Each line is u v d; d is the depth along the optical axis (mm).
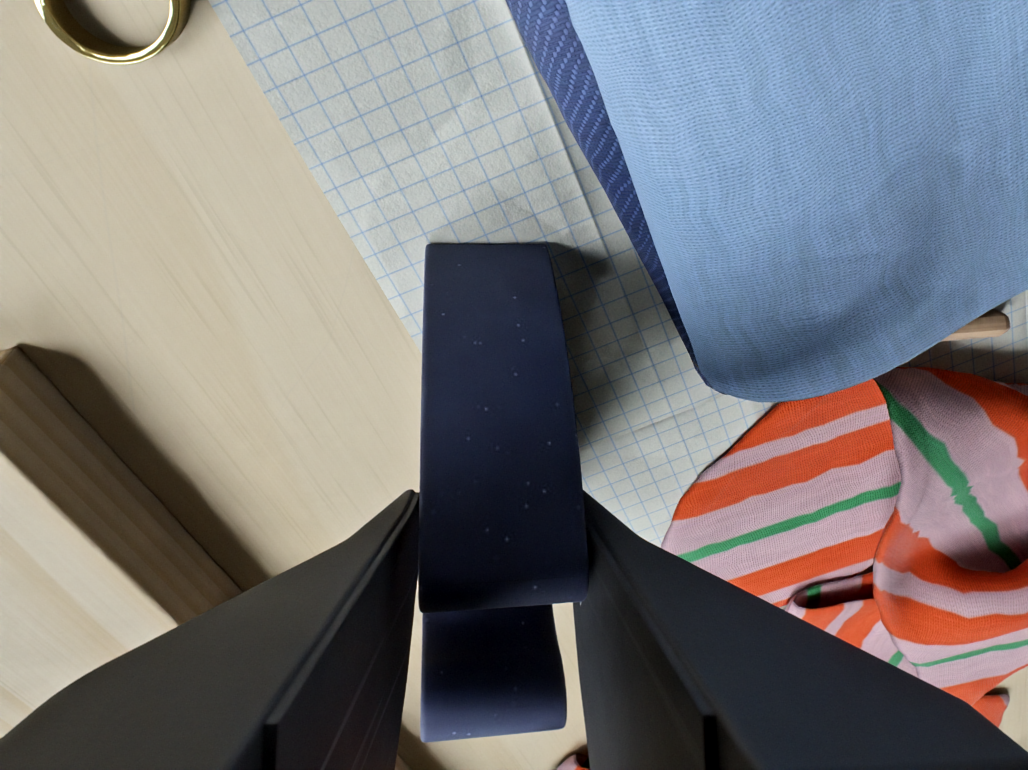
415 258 126
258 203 118
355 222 121
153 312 125
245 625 65
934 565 178
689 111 86
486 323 109
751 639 63
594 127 106
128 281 121
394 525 97
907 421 140
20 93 105
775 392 111
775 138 87
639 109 88
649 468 158
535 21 97
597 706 88
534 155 120
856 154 90
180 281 122
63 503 120
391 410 142
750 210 92
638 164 95
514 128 117
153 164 112
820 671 57
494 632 113
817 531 173
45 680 139
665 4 79
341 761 66
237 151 113
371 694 78
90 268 119
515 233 126
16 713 143
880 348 106
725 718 50
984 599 170
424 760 203
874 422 158
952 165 97
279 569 159
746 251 96
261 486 146
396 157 117
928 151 94
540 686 104
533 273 119
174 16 98
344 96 111
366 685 76
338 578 77
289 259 123
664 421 152
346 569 80
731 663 58
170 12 98
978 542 183
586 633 96
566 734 206
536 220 126
